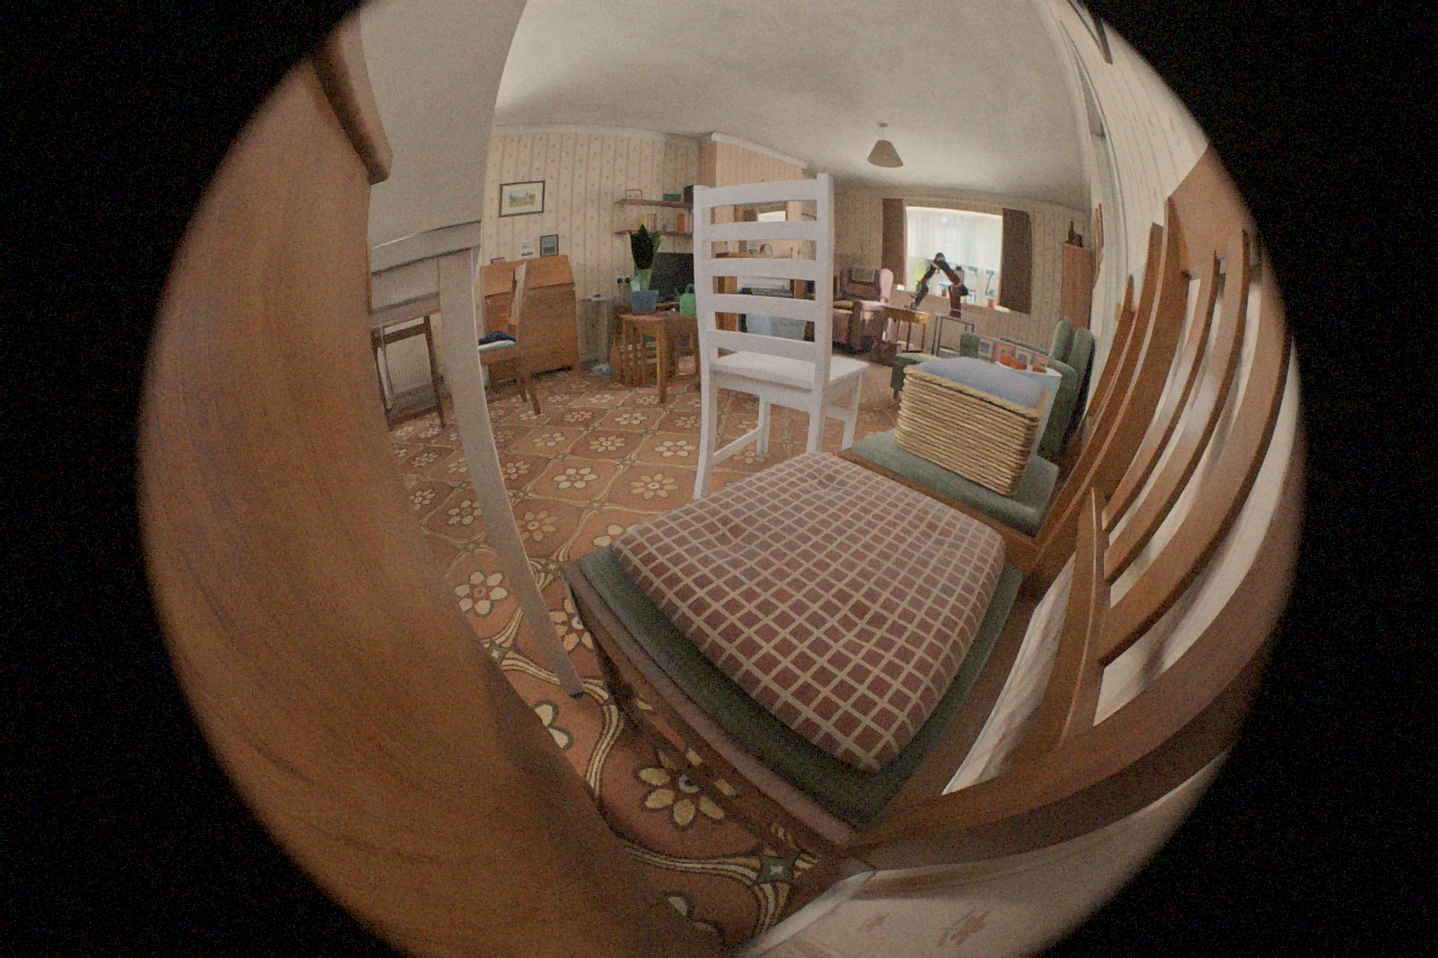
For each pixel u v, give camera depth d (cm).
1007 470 43.4
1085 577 14.8
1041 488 47.5
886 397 250.0
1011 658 24.2
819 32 87.9
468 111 17.5
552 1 45.0
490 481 38.5
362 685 5.8
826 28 82.6
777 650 22.6
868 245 439.6
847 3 55.6
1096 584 12.6
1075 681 8.4
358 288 11.9
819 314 83.6
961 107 123.9
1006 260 286.4
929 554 30.6
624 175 266.5
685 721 22.7
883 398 247.2
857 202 422.3
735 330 368.5
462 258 27.1
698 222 88.9
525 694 59.4
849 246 429.1
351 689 5.1
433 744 8.2
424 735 8.0
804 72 137.6
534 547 102.3
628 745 53.2
